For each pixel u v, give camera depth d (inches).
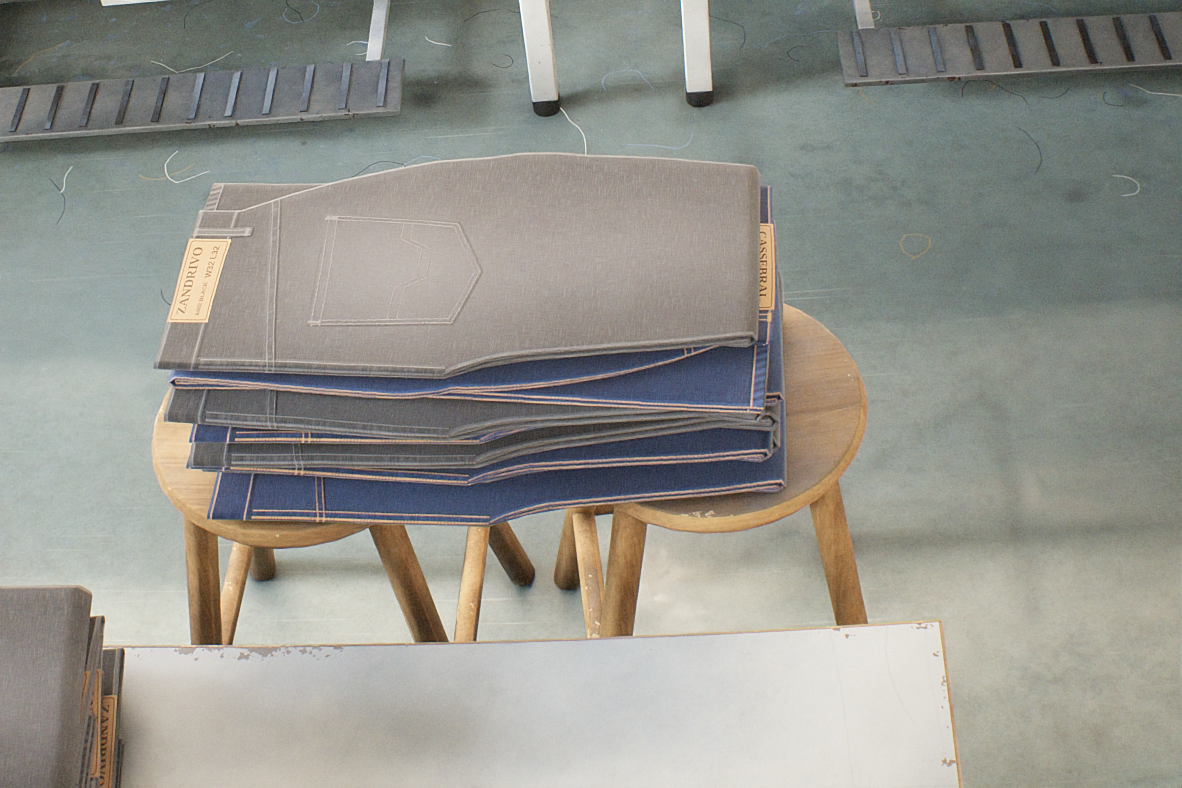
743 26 117.94
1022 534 85.78
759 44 116.36
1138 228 99.44
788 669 62.69
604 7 121.52
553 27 120.70
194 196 113.45
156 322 105.75
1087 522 85.58
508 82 117.16
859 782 58.87
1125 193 101.63
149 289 107.88
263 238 70.13
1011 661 80.66
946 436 91.04
